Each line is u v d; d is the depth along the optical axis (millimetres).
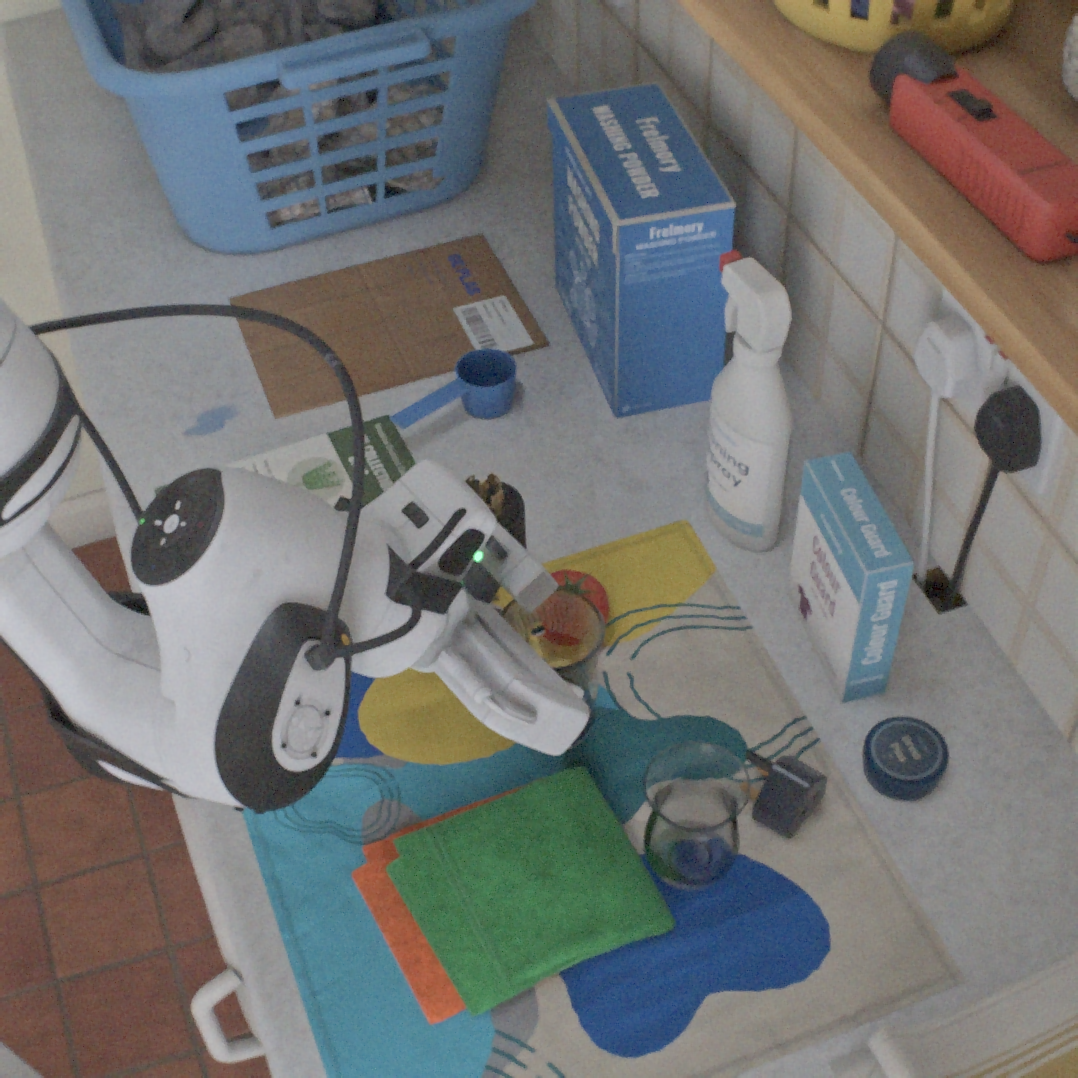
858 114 770
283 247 1525
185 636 815
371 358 1399
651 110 1303
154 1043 1924
